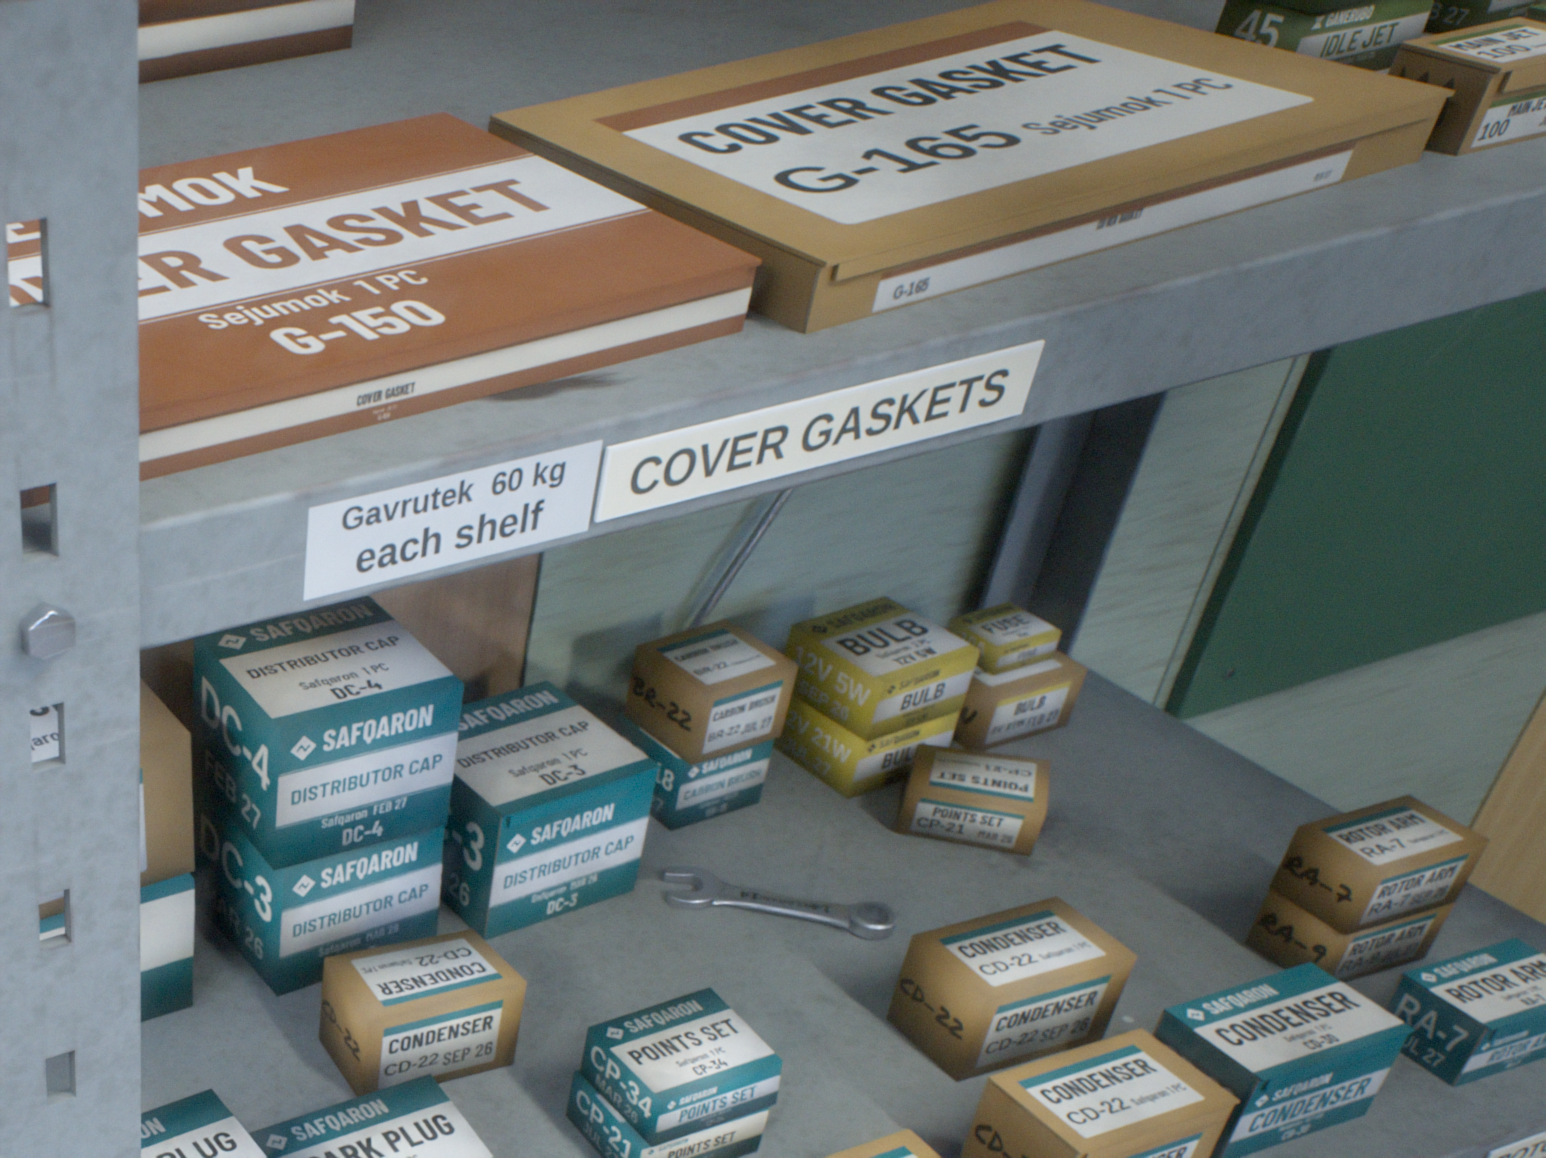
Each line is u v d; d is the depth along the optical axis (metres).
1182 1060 0.855
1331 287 0.530
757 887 1.035
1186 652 1.352
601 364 0.475
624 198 0.512
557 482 0.456
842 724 1.084
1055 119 0.547
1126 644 1.320
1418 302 0.548
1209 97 0.555
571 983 0.975
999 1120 0.849
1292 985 0.893
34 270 0.480
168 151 0.599
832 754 1.097
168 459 0.432
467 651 1.077
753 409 0.470
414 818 0.935
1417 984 0.918
